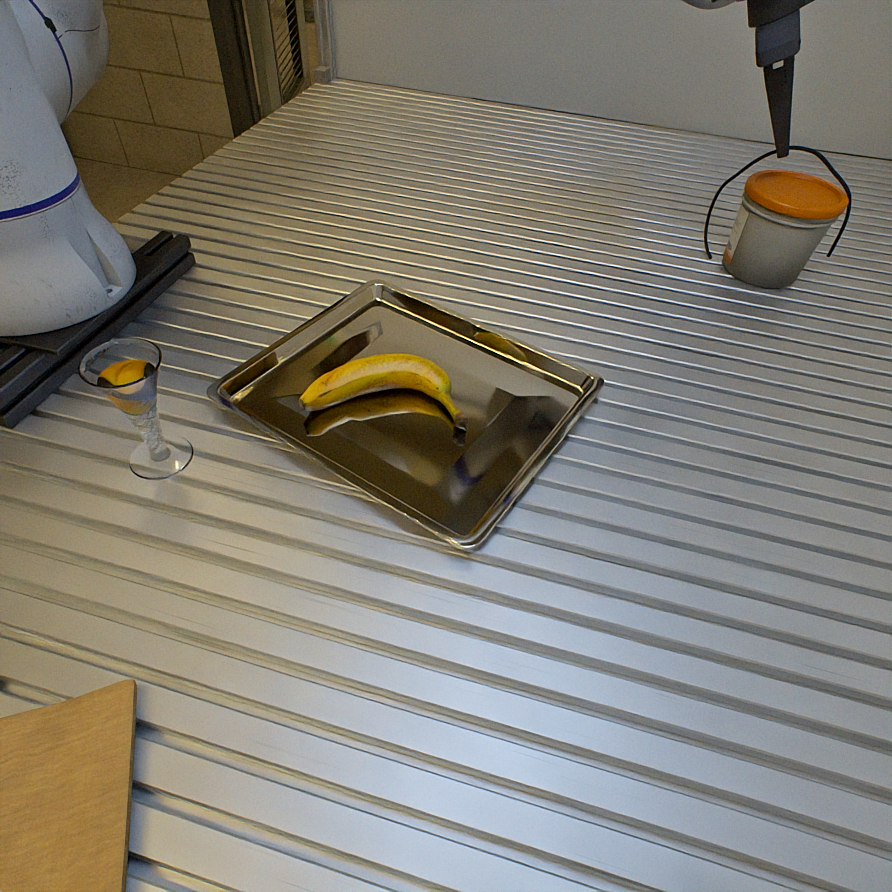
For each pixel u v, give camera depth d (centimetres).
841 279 86.6
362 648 46.0
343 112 121.7
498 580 49.4
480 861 36.1
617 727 41.9
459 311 75.3
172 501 52.9
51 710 40.2
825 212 74.3
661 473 58.5
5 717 39.7
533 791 39.3
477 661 44.6
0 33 48.6
